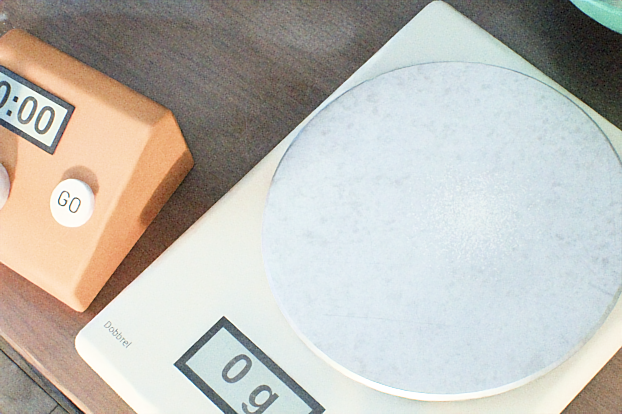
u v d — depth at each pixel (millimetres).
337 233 598
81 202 611
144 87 683
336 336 578
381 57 644
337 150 616
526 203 592
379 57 644
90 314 633
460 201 597
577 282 573
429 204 598
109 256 628
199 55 687
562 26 666
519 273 578
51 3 715
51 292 633
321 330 580
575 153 599
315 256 595
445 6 652
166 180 640
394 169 608
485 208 594
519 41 665
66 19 709
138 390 588
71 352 626
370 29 680
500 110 613
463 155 606
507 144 606
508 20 671
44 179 623
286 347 587
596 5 579
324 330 580
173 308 602
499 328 569
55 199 616
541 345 563
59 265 617
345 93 628
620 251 576
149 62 689
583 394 585
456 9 678
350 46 677
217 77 680
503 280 578
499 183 598
